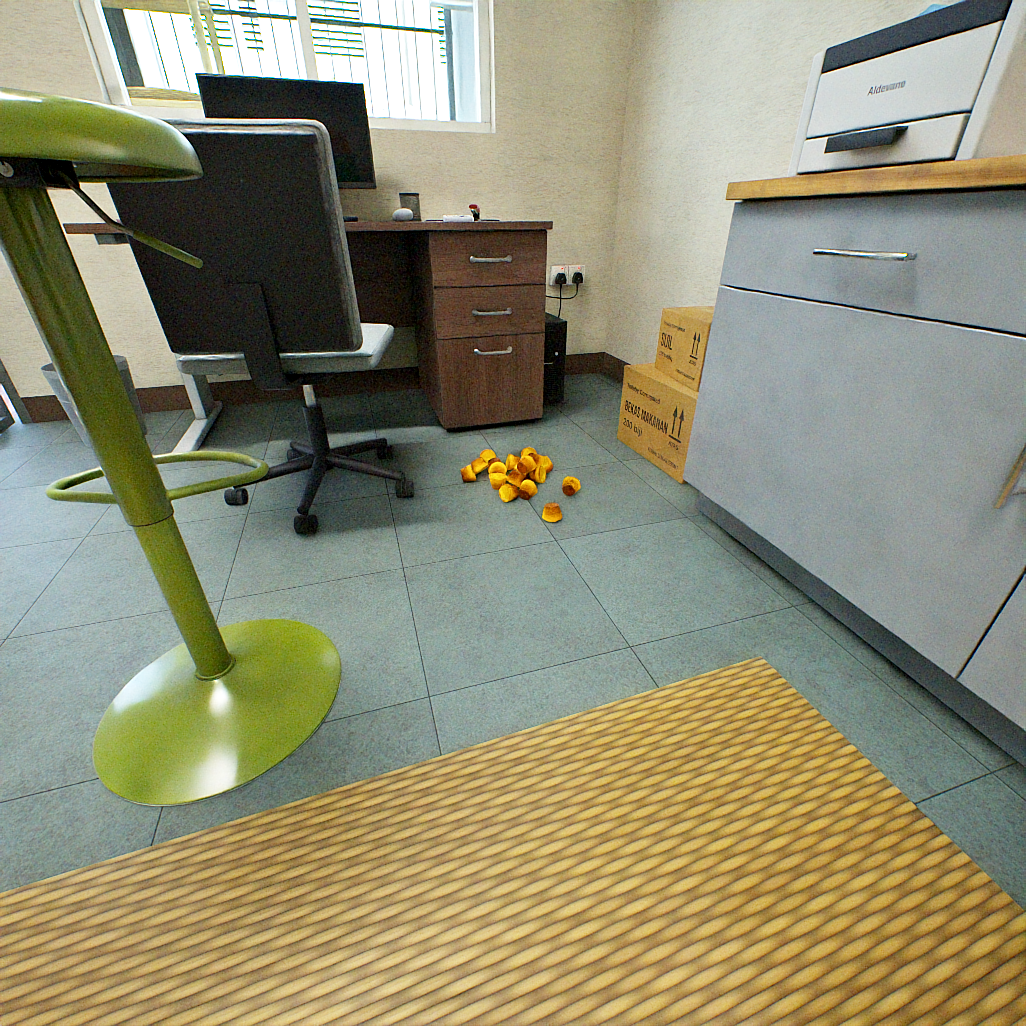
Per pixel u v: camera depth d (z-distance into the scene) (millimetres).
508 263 1725
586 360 2723
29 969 562
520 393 1970
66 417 2135
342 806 719
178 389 2210
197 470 1701
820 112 917
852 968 561
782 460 1052
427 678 925
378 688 905
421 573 1200
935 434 761
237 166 929
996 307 665
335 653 969
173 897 622
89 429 608
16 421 2126
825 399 933
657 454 1699
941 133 740
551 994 543
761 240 1017
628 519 1414
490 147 2122
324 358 1193
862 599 922
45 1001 539
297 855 663
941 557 780
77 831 694
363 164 1868
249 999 540
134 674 935
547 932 591
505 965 565
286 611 1085
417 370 2480
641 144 2134
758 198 984
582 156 2242
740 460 1172
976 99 702
